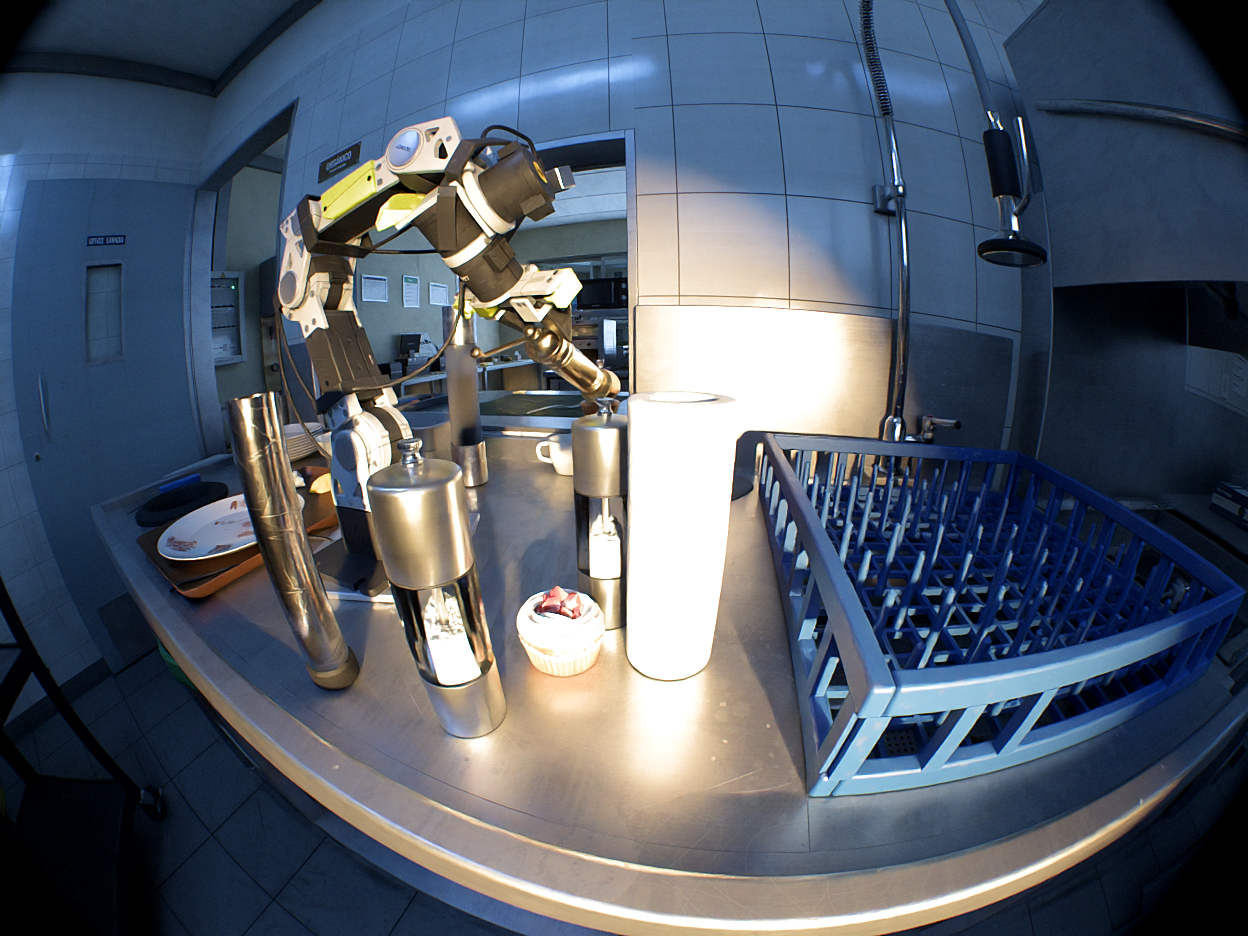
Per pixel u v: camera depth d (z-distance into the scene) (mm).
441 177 303
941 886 64
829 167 551
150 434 1026
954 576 328
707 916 88
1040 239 394
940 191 495
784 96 526
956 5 143
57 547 530
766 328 636
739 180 605
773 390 661
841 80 479
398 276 3430
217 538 404
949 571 333
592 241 4817
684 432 214
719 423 217
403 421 405
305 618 211
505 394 1637
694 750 203
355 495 378
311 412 970
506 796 171
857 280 600
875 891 78
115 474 850
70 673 451
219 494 557
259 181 1752
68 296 514
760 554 438
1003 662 118
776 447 510
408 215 277
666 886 105
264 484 186
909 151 490
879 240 566
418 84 676
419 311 3820
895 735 359
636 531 249
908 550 399
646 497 234
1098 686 121
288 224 308
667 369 700
